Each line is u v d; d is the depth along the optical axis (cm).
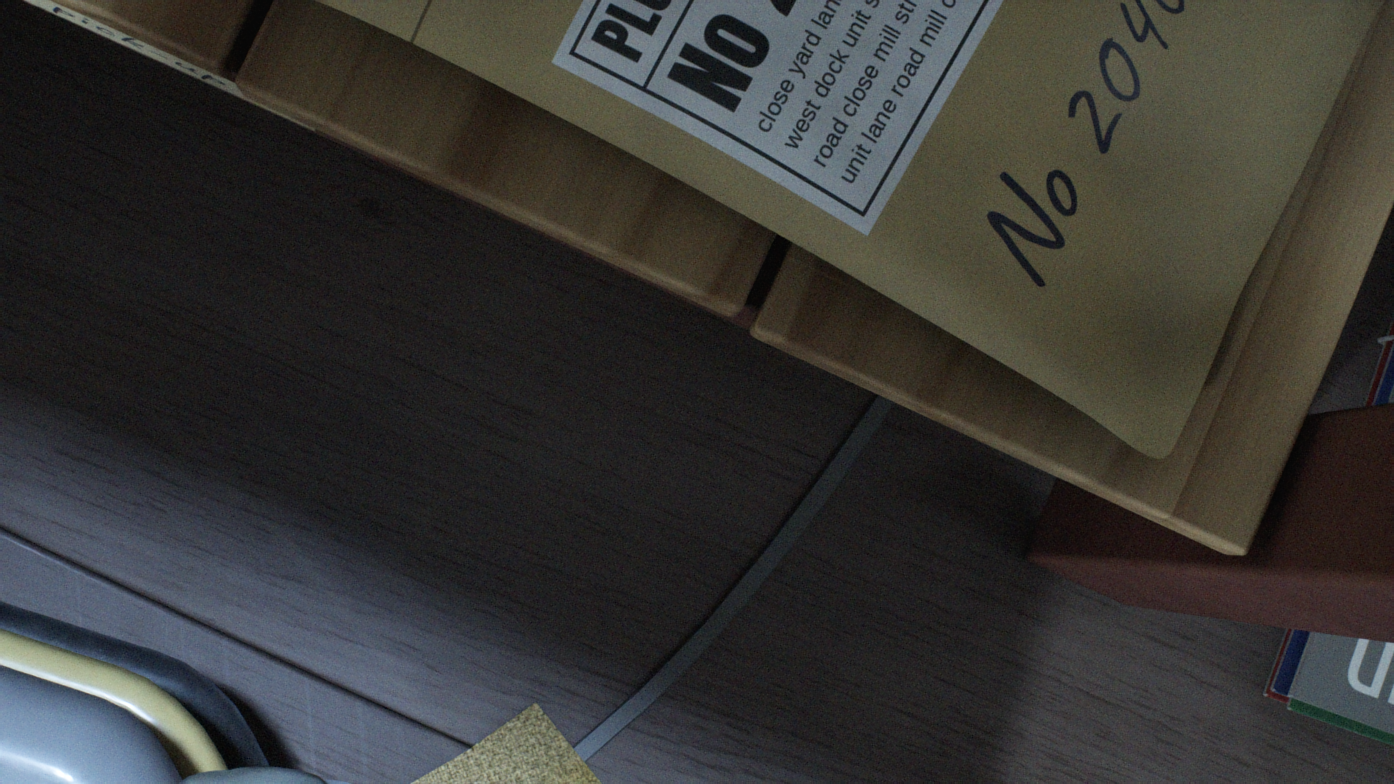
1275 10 56.7
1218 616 73.3
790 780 85.2
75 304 84.4
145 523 84.1
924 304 56.1
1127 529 72.4
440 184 57.6
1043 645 86.1
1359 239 57.9
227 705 74.5
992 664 86.0
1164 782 86.2
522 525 85.1
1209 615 74.4
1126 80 54.5
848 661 85.6
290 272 85.0
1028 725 85.9
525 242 85.6
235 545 84.3
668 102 54.6
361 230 85.2
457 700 84.6
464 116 56.6
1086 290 55.6
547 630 84.9
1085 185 55.0
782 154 54.8
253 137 85.1
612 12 54.0
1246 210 57.0
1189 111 55.6
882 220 55.3
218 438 84.5
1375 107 58.1
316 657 84.3
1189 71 55.4
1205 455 57.4
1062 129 54.5
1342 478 54.2
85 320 84.4
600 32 54.2
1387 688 83.9
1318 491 55.6
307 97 56.3
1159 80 55.0
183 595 84.1
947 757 85.7
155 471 84.3
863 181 55.0
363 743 84.3
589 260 85.7
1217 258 56.9
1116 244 55.5
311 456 84.7
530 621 84.9
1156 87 55.0
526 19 54.5
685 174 55.9
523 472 85.2
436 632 84.7
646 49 54.2
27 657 66.3
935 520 86.1
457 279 85.3
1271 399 57.6
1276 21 56.8
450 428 85.1
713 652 85.3
